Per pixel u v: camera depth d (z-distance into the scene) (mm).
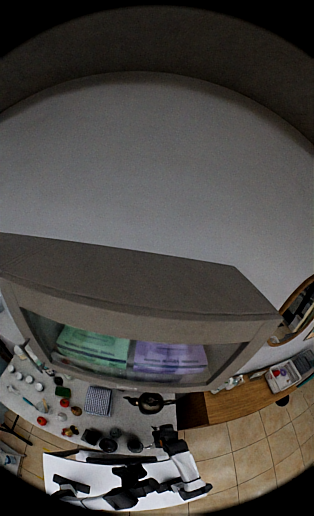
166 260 390
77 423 370
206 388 326
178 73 189
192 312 213
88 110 250
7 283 176
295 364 736
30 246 320
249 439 533
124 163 331
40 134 261
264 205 365
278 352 750
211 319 201
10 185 320
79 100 226
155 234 409
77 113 250
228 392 674
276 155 292
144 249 427
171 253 431
